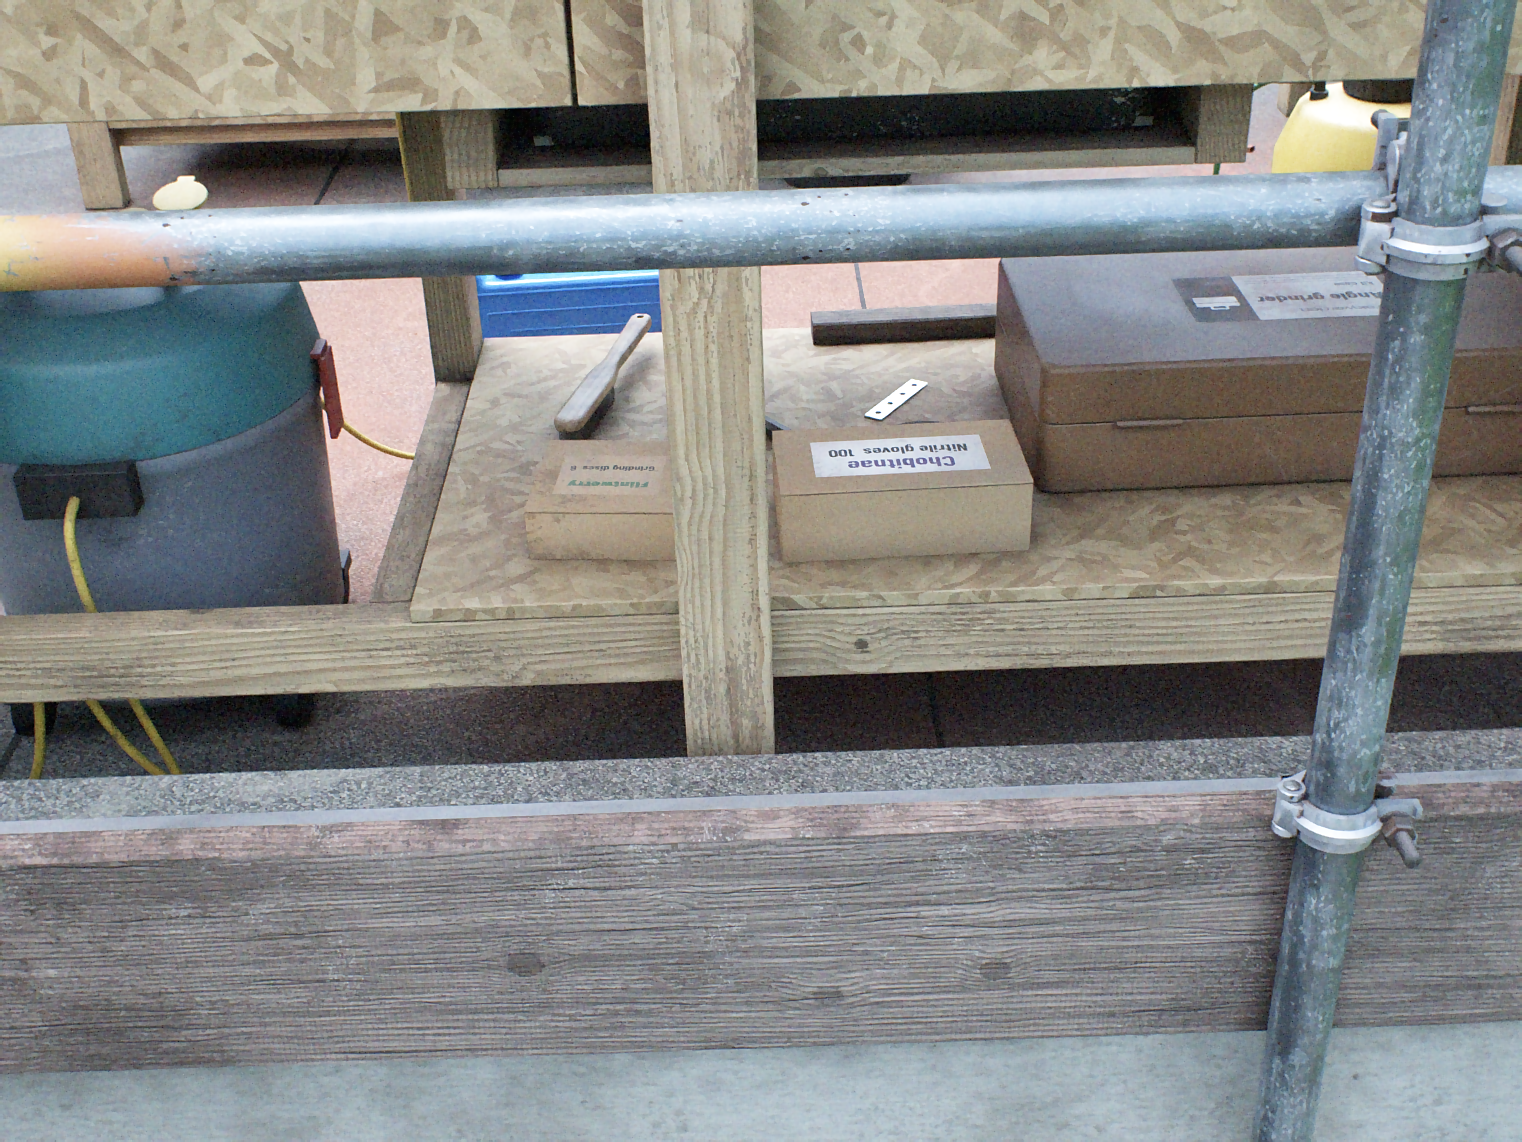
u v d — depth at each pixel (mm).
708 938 1429
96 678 1591
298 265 1146
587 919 1416
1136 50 1306
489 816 1459
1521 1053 1565
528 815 1459
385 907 1406
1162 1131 1604
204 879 1388
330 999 1454
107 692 1599
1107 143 1420
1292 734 1785
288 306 1711
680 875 1396
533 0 1279
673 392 1383
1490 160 1936
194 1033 1469
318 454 1800
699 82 1263
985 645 1593
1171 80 1318
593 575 1600
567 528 1608
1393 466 1173
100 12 1277
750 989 1457
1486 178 1146
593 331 2450
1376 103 2075
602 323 2446
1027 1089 1574
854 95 1319
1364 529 1205
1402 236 1099
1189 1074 1569
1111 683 1870
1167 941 1441
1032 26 1296
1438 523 1638
